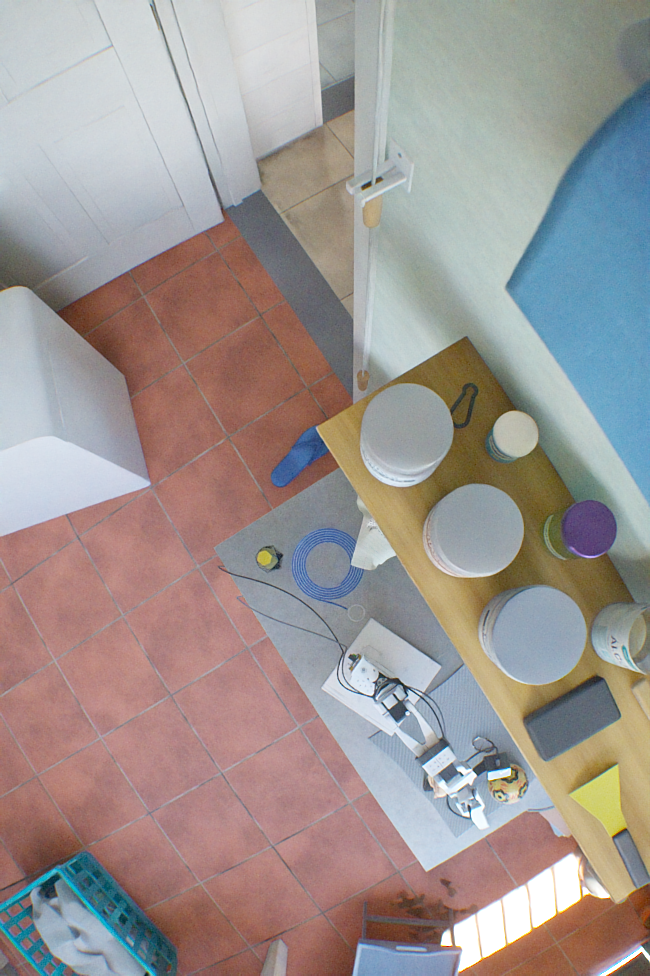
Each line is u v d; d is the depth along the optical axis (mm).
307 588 1473
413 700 1440
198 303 2360
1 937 2165
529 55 431
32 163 1569
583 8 345
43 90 1342
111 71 1405
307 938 2173
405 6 521
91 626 2269
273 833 2208
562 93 431
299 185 2397
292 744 2235
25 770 2226
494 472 935
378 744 1447
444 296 943
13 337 1453
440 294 953
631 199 289
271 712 2244
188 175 2005
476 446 938
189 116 1807
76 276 2214
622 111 266
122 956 1970
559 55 402
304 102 2224
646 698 892
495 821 1432
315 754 2232
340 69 2445
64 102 1422
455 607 920
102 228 2051
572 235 353
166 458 2315
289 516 1490
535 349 774
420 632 1468
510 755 1443
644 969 2016
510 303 760
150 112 1630
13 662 2259
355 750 1448
